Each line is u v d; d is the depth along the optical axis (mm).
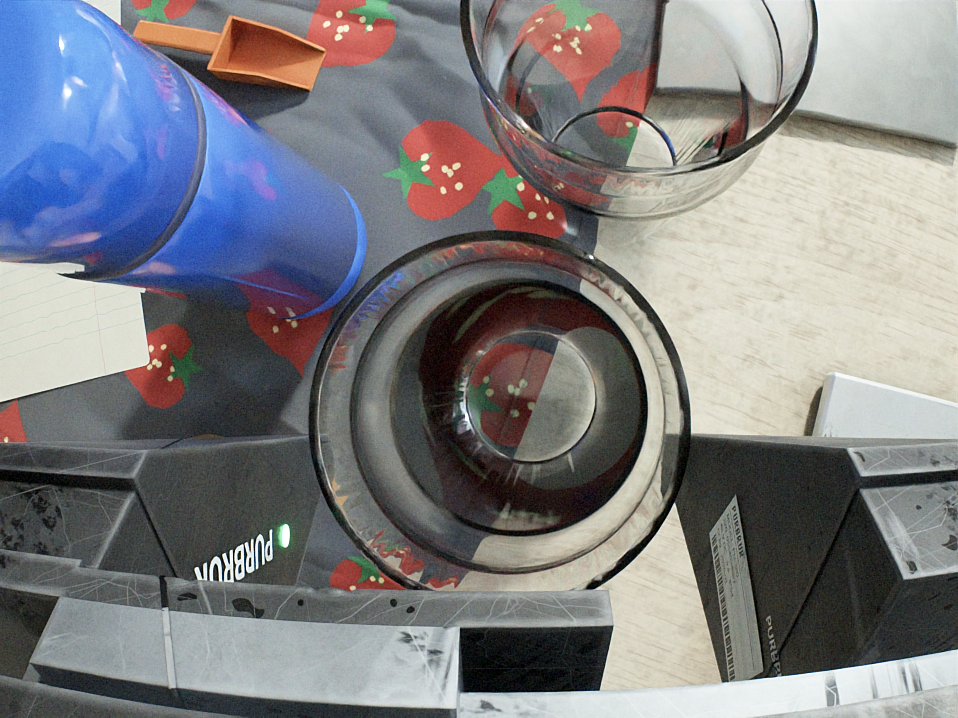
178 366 322
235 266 207
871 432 269
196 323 321
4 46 117
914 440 88
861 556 74
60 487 77
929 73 273
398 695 53
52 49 116
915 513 71
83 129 123
